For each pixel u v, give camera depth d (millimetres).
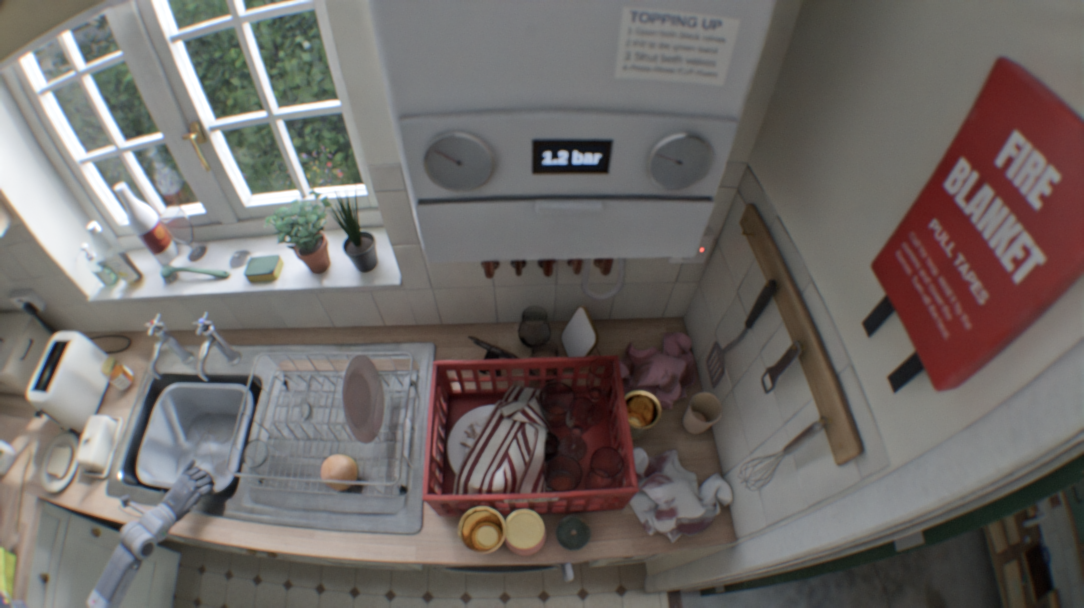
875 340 499
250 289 1031
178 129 847
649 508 910
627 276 1086
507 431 994
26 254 831
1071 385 213
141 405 1012
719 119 450
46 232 831
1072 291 221
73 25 526
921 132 388
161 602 1306
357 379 949
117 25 615
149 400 1046
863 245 516
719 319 993
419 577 1574
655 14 365
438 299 1123
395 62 393
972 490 314
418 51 386
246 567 1524
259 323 1166
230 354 1084
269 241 1137
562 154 478
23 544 690
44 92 672
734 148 800
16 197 706
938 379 354
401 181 827
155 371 957
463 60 398
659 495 886
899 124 420
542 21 371
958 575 1433
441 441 962
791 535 649
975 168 292
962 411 350
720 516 904
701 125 451
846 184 539
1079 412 201
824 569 816
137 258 1106
